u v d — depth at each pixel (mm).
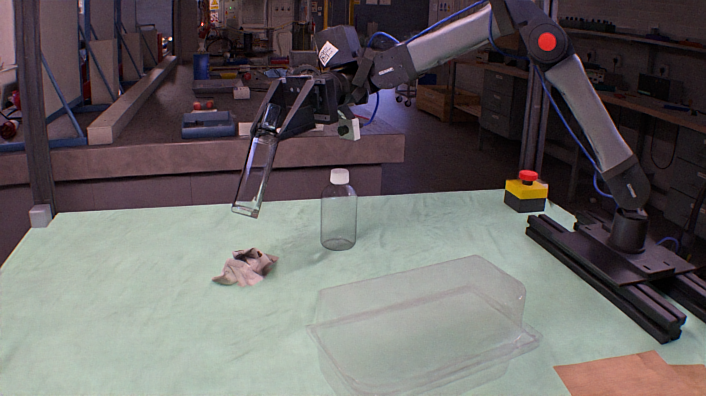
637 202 720
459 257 853
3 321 592
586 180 3582
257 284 748
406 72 775
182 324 638
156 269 774
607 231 825
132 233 896
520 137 4405
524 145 1161
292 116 719
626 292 672
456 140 5307
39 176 906
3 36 5712
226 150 1540
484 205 1094
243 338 618
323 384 544
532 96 1122
